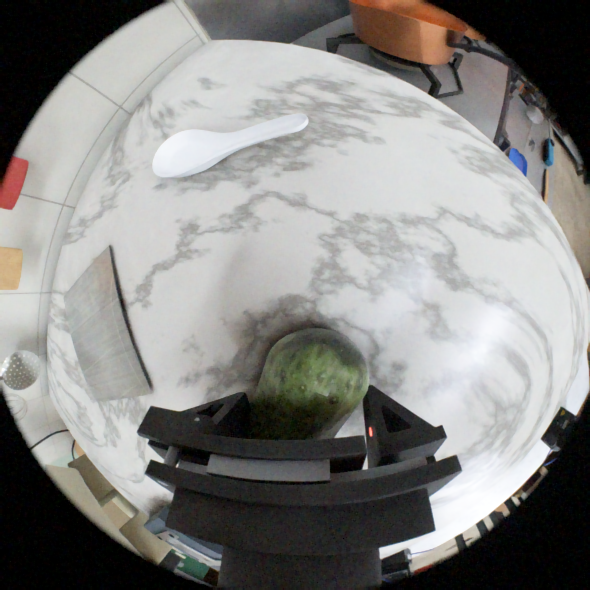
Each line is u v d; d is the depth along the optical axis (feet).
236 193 0.497
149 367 0.543
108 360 0.556
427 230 0.431
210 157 0.452
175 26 0.352
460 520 0.734
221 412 0.298
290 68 0.477
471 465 0.390
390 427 0.320
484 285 0.407
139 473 0.591
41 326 0.670
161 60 0.484
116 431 0.596
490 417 0.391
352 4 0.304
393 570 0.532
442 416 0.420
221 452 0.196
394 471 0.171
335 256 0.463
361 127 0.450
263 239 0.486
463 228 0.416
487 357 0.403
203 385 0.513
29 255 0.477
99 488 0.690
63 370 0.672
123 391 0.547
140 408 0.558
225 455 0.198
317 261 0.469
